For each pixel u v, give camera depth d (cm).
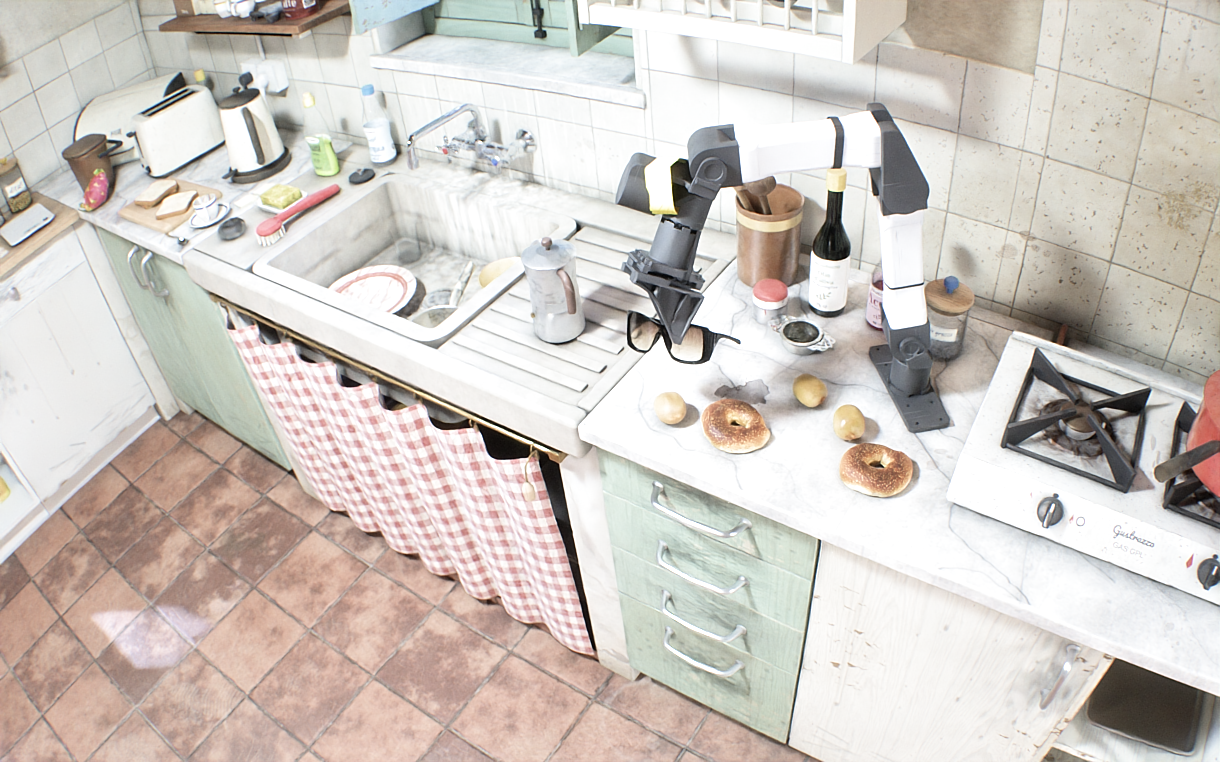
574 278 141.9
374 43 191.3
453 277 194.8
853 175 145.2
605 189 180.3
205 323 207.6
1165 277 121.2
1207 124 102.1
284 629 208.6
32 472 226.4
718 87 149.0
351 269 198.4
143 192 203.2
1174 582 97.4
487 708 190.4
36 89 218.3
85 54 229.7
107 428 249.9
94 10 226.3
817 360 138.5
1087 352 135.7
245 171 205.6
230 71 231.1
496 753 181.7
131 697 191.9
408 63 186.4
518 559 182.7
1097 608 98.9
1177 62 99.6
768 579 134.3
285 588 218.6
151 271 210.8
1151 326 127.9
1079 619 98.1
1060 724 118.8
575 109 170.6
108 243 221.3
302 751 182.4
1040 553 106.5
